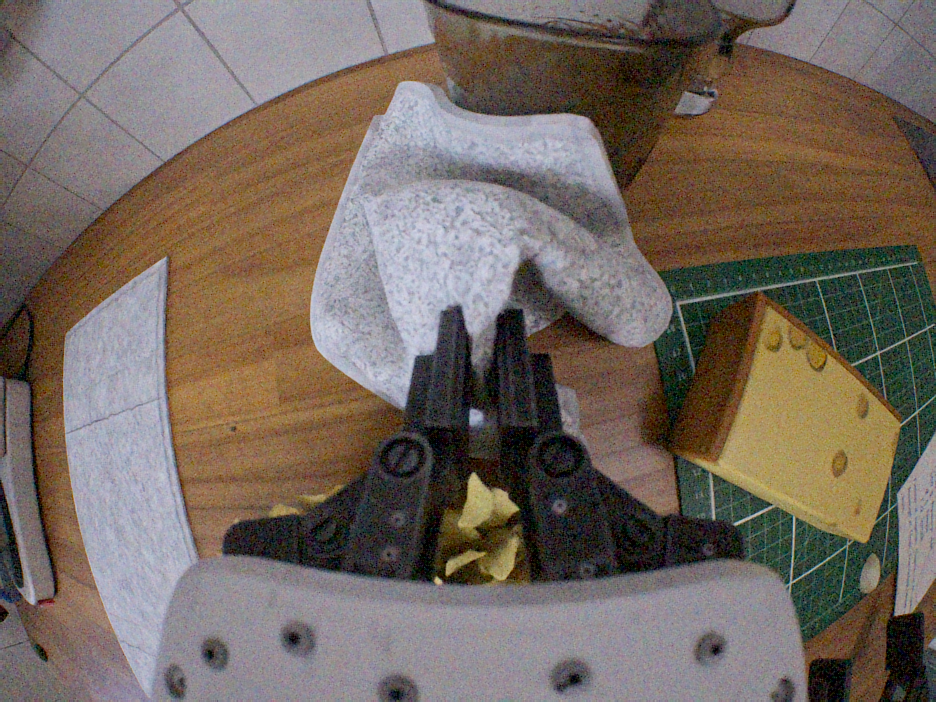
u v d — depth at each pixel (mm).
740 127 144
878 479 73
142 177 192
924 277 107
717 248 134
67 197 156
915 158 121
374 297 134
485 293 81
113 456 151
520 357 81
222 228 167
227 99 167
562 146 74
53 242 186
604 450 127
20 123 69
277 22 127
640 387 129
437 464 71
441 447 74
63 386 170
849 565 92
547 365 90
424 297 98
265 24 125
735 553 50
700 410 106
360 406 140
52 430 170
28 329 203
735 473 87
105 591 137
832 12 83
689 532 56
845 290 119
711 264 131
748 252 132
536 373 88
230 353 152
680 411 121
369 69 177
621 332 110
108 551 141
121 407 155
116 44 81
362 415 140
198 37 112
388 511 58
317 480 137
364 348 123
